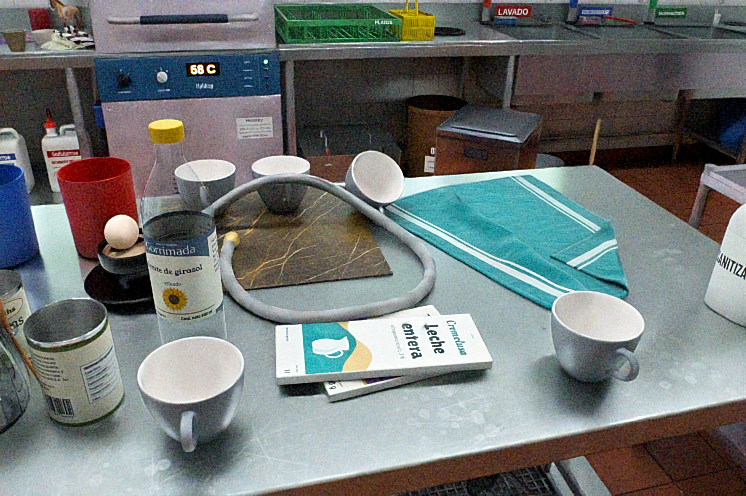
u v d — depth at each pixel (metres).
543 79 2.932
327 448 0.594
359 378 0.666
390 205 1.097
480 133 2.225
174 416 0.544
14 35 2.310
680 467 1.731
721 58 3.130
